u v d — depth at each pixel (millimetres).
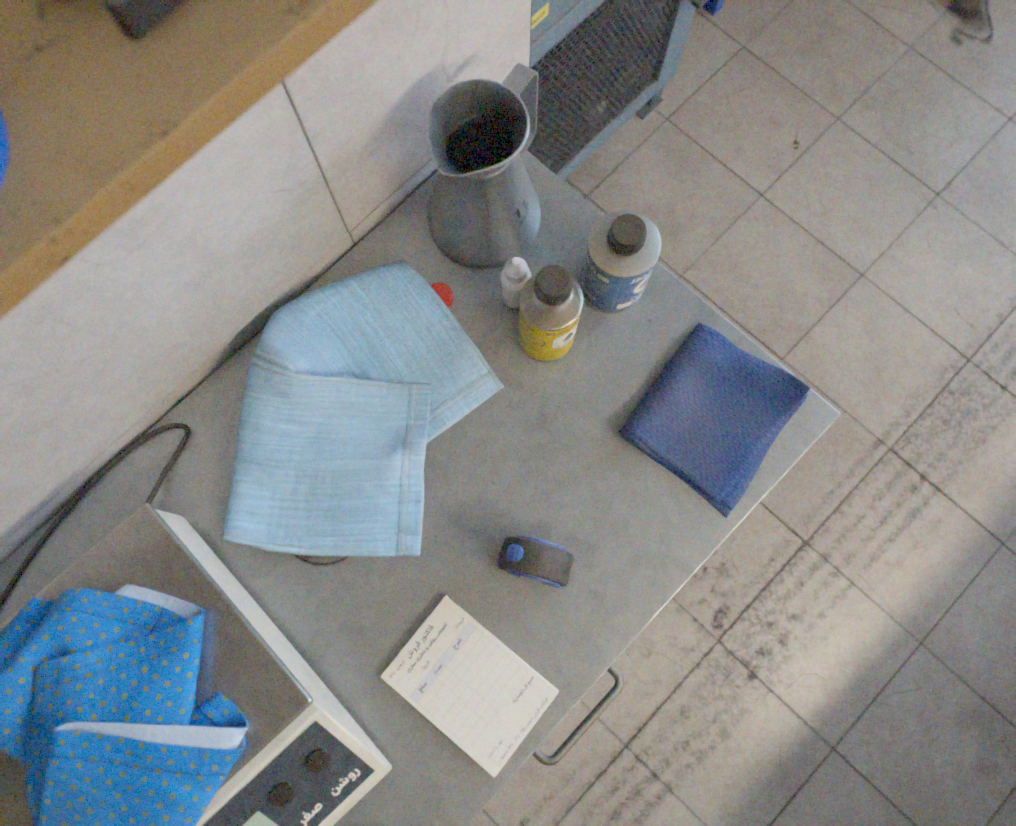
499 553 786
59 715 627
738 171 1827
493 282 855
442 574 782
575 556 785
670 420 802
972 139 1840
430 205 844
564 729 1546
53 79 330
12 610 778
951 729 1540
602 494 799
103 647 648
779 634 1584
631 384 826
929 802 1510
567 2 1159
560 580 725
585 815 1510
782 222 1795
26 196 318
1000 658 1570
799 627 1587
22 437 676
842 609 1594
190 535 753
